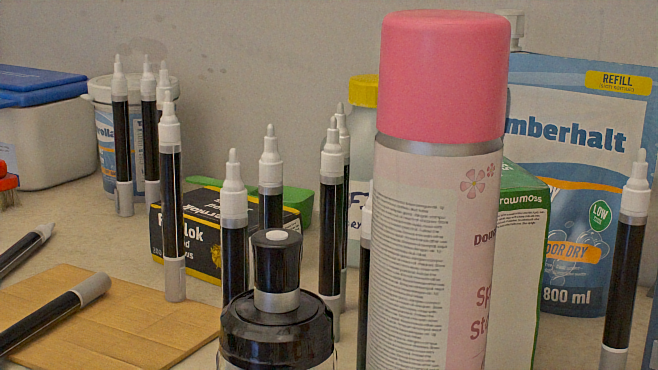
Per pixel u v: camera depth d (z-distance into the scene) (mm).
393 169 350
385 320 372
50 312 551
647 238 664
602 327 588
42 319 543
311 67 803
